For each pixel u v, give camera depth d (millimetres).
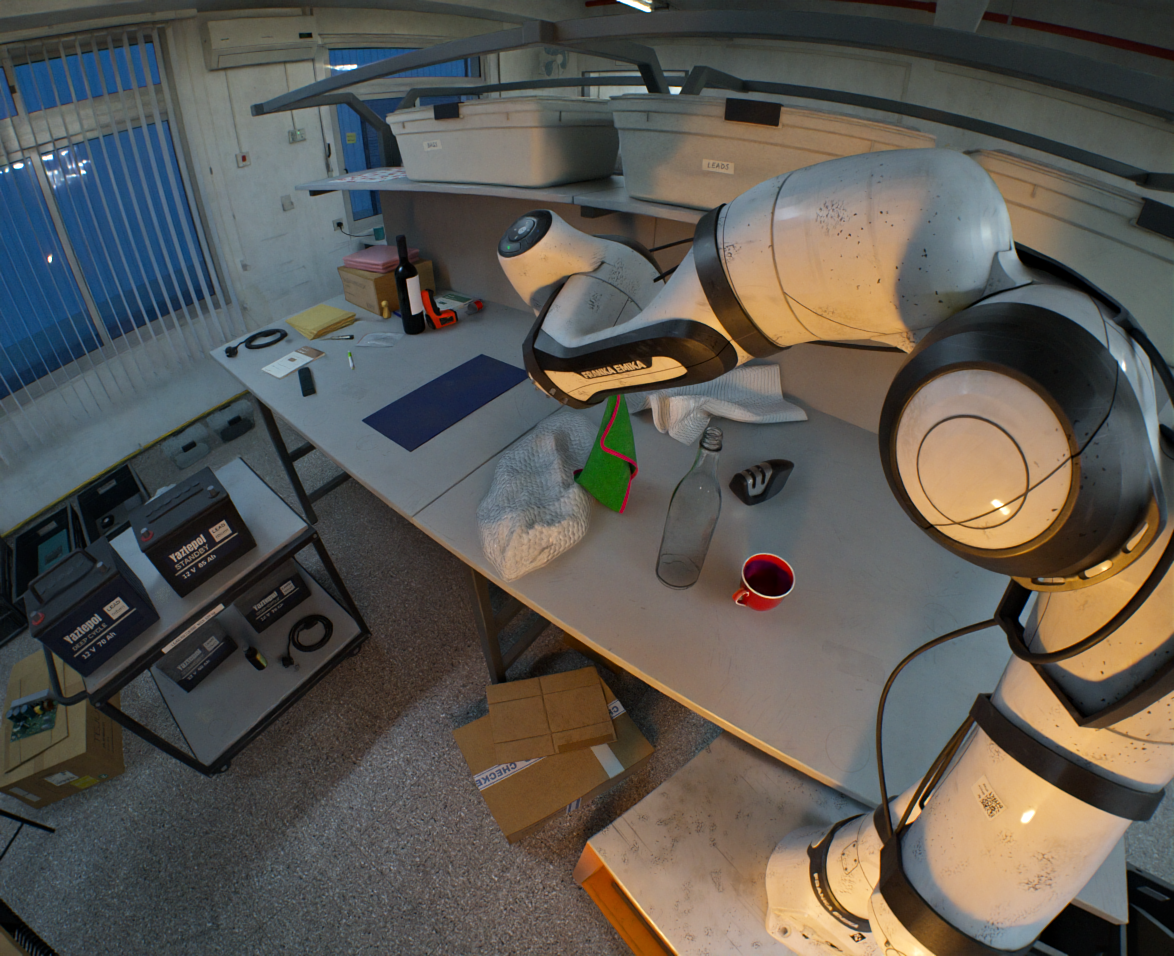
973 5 1328
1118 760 115
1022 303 126
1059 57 278
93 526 1987
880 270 190
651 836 492
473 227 1603
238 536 1115
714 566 784
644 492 931
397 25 2602
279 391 1263
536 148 895
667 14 522
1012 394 115
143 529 914
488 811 1233
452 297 1752
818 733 542
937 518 151
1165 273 343
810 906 346
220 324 2686
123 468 2192
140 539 915
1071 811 132
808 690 594
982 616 649
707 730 1425
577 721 1312
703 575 770
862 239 190
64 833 931
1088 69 264
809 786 521
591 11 3545
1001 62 320
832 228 202
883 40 389
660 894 434
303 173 2700
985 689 546
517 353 1398
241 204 2468
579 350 399
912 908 174
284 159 2551
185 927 826
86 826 972
